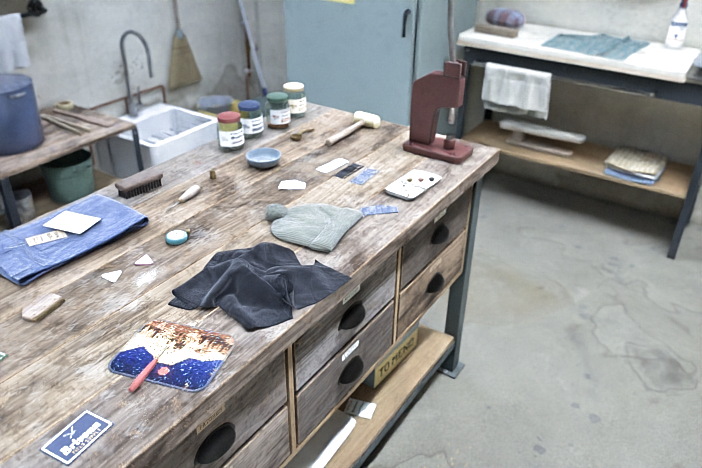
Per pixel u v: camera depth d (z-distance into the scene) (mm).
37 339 1119
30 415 966
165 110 3700
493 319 2565
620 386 2243
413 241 1641
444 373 2282
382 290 1566
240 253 1341
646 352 2402
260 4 4247
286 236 1413
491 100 3050
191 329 1145
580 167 3096
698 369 2323
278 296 1195
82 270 1308
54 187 2985
